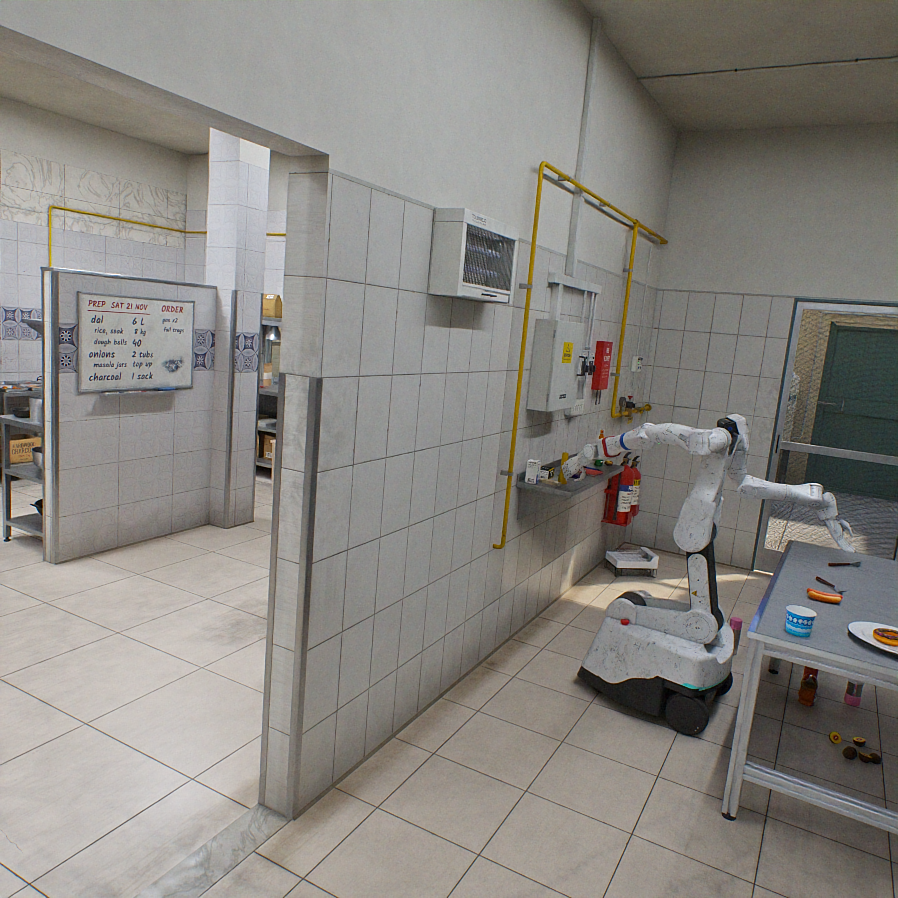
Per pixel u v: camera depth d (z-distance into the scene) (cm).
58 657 339.6
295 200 217.5
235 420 546.3
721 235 551.2
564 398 385.4
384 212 238.0
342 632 254.6
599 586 500.0
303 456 226.3
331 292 220.4
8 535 486.8
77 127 691.9
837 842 257.7
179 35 160.3
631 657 329.9
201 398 537.2
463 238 261.2
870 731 336.6
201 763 270.8
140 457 497.7
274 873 221.2
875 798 285.5
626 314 488.1
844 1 331.1
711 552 330.4
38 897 205.0
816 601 289.9
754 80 437.8
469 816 254.5
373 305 240.7
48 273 426.8
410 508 283.4
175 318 504.0
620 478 522.5
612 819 259.5
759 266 540.8
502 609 387.4
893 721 347.9
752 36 376.5
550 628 421.9
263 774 249.2
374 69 222.0
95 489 470.7
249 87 180.0
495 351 329.7
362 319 236.5
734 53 400.3
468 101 274.4
